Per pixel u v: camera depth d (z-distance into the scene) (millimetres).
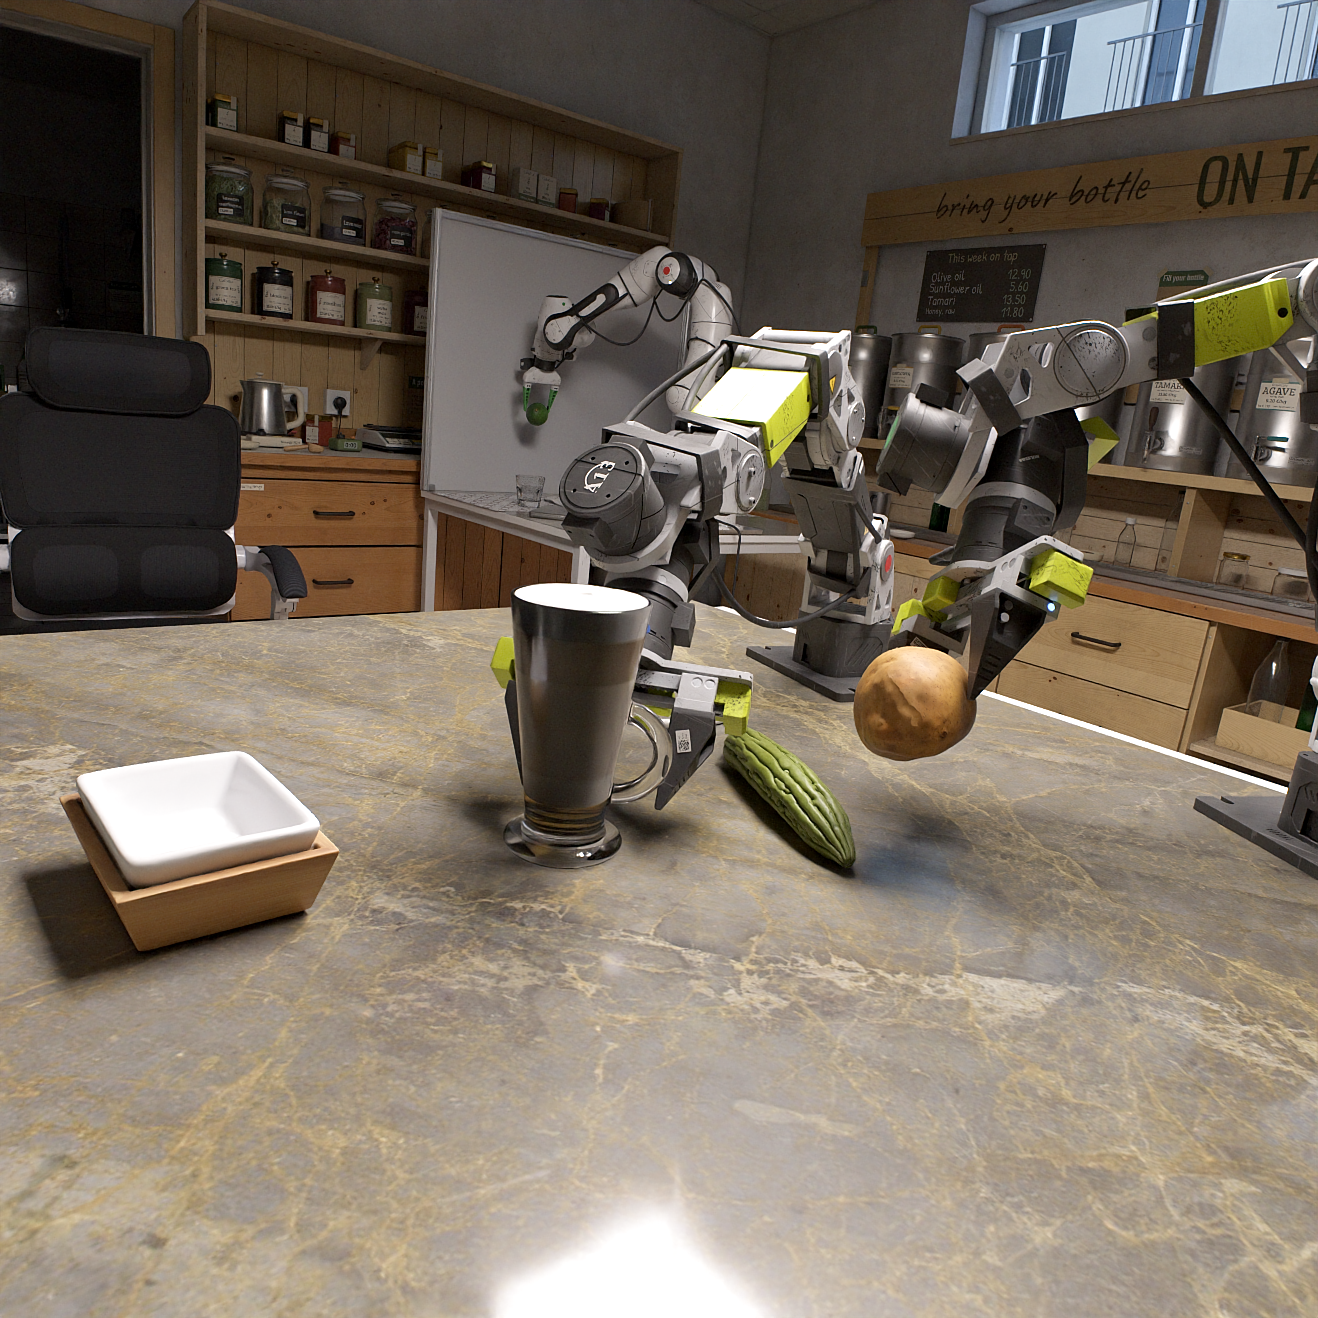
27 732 628
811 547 930
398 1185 298
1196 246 2741
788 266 4046
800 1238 293
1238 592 2424
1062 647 2562
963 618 606
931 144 3430
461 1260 273
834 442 786
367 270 3223
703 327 2419
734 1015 405
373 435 3194
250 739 659
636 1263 278
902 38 3484
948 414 606
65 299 4925
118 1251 262
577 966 430
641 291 2529
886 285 3649
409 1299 259
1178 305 550
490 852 531
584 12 3462
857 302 3768
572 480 571
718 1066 371
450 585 3124
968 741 823
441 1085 345
